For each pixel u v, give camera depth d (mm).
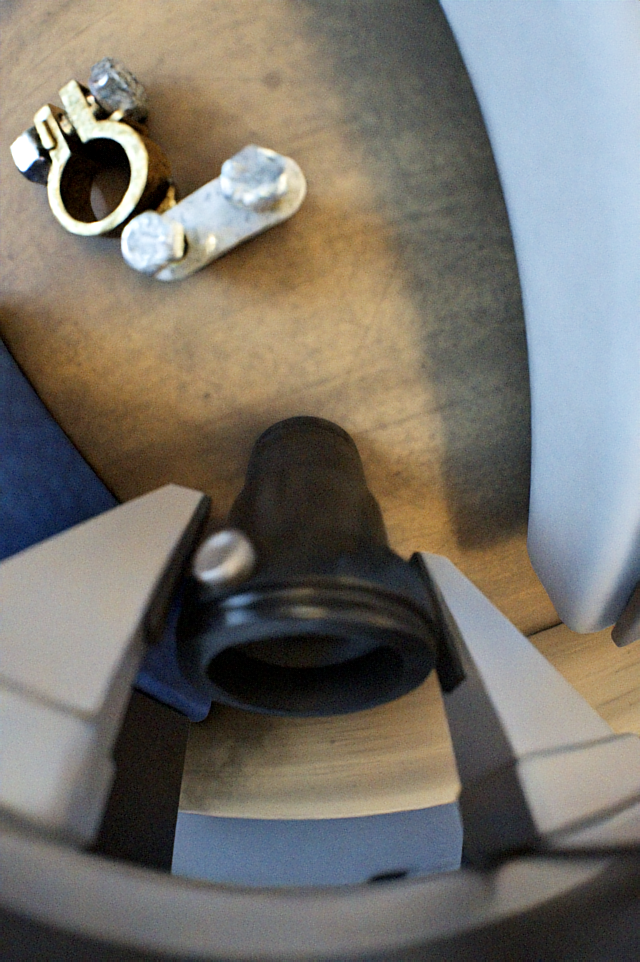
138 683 85
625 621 64
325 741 172
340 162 54
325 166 54
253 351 79
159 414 88
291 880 125
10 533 61
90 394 82
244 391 85
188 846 151
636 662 133
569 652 157
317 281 70
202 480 102
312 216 61
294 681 65
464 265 67
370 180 56
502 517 115
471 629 55
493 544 124
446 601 60
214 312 73
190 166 52
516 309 73
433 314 74
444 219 61
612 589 64
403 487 106
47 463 77
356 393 87
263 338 77
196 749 188
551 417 65
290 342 78
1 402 65
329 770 158
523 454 99
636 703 119
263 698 60
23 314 66
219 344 77
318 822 150
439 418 91
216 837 154
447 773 137
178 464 98
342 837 140
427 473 103
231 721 199
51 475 77
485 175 54
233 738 189
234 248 64
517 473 104
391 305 73
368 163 54
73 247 59
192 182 54
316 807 143
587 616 74
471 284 70
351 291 71
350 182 56
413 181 56
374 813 133
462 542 122
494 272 68
